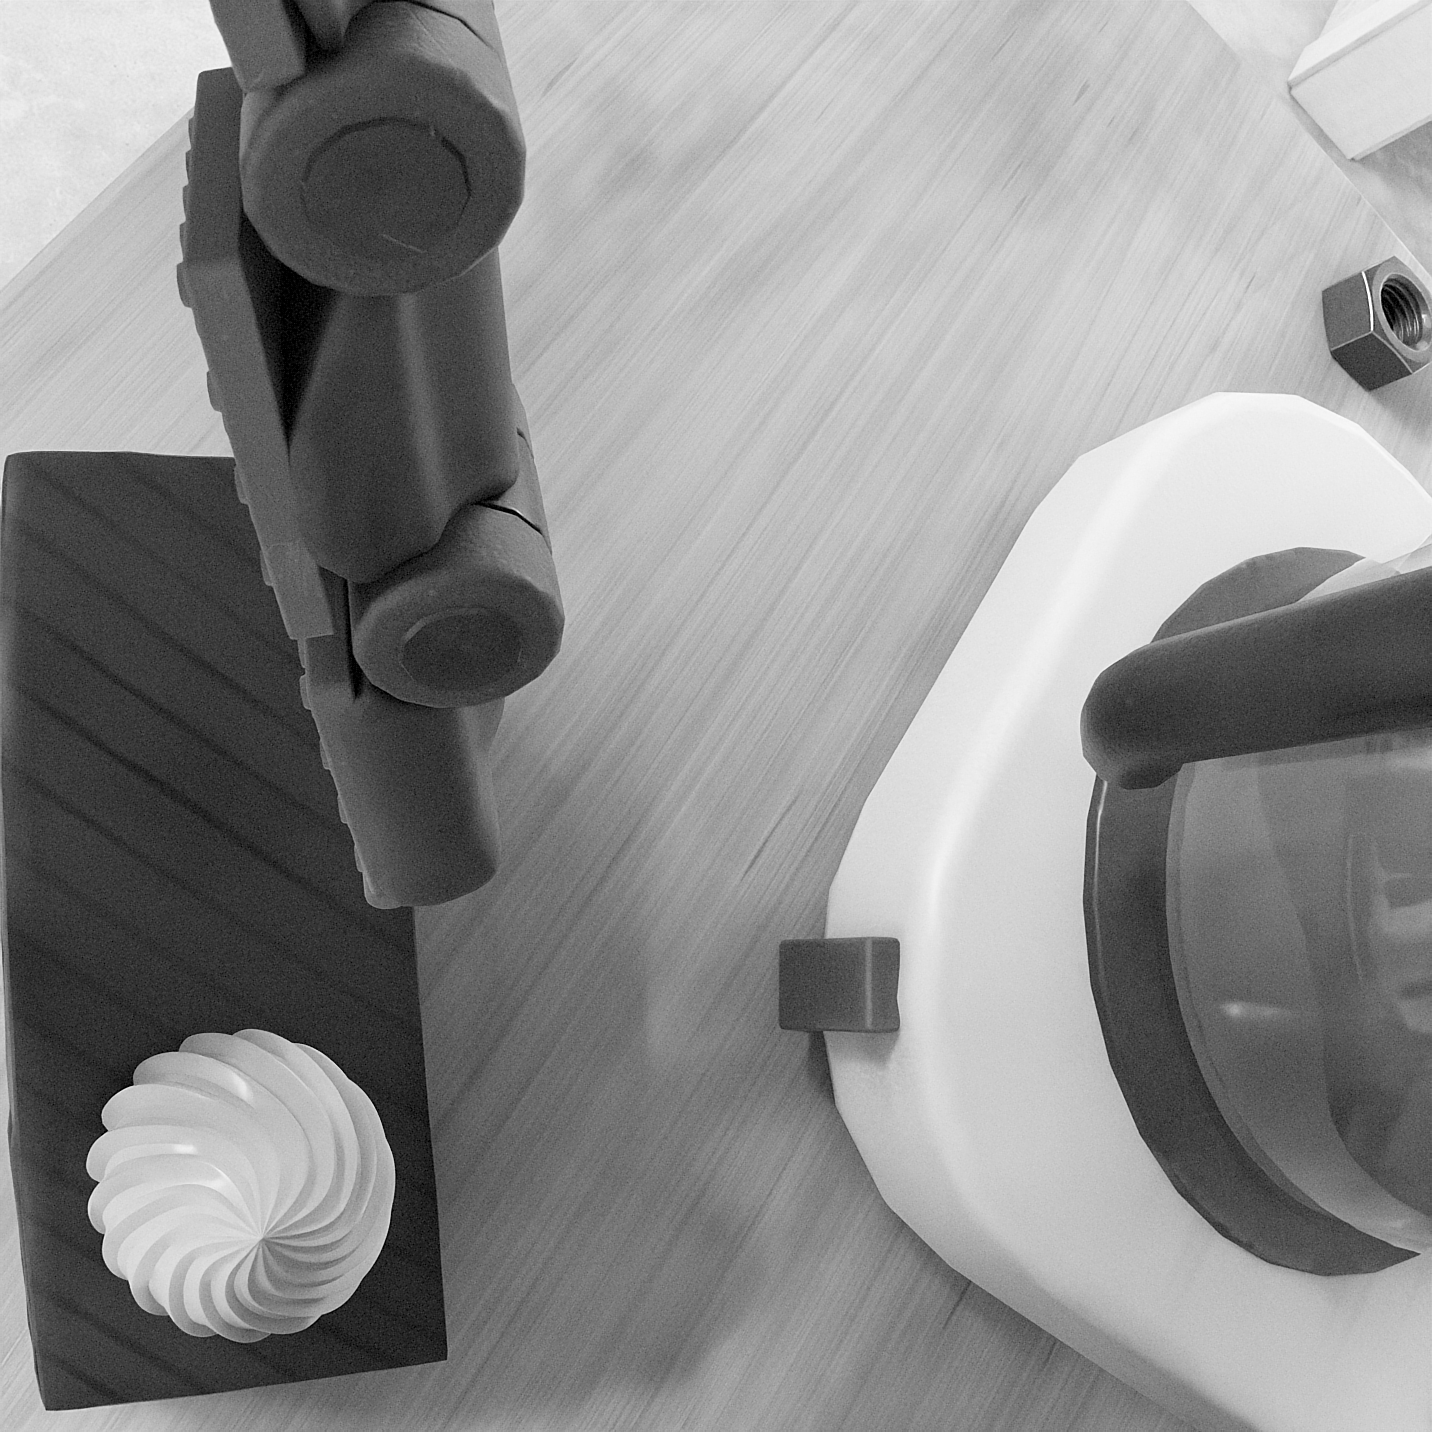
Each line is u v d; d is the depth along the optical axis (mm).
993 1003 234
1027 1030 236
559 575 257
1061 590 259
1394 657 155
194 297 84
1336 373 361
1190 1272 243
